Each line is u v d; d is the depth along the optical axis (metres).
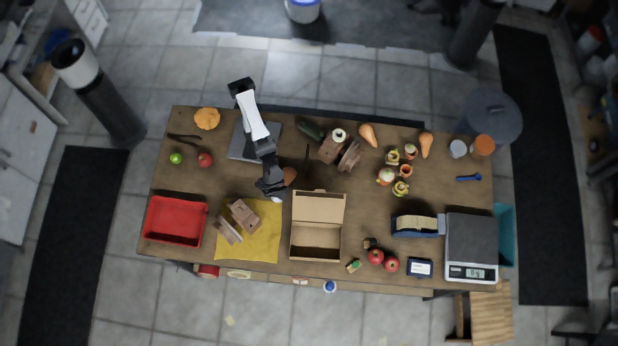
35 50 2.710
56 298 2.367
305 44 3.091
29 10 2.270
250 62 3.022
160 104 2.885
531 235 2.578
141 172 2.693
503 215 2.304
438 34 3.171
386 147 1.787
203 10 3.221
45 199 2.610
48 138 2.617
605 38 2.763
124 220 2.572
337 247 1.626
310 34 3.128
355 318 2.389
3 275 2.279
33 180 2.497
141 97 2.907
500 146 2.305
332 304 2.417
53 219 2.556
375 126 1.823
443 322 2.381
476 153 1.771
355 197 1.704
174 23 3.171
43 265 2.440
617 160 2.809
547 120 2.908
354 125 1.823
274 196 1.514
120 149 2.752
